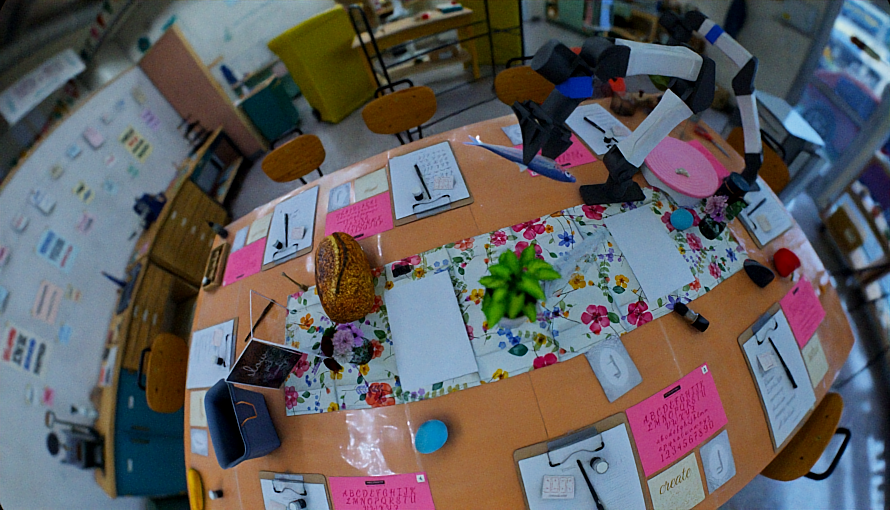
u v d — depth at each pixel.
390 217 0.767
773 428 0.231
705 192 0.508
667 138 0.630
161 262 1.385
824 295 0.286
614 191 0.599
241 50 3.138
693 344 0.412
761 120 0.646
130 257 1.346
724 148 0.643
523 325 0.535
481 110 2.289
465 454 0.427
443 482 0.403
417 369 0.526
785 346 0.302
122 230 1.281
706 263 0.484
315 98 2.635
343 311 0.571
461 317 0.565
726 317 0.408
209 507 0.381
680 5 1.447
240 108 2.514
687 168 0.559
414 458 0.438
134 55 1.923
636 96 0.828
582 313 0.517
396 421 0.484
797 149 0.516
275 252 0.801
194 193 1.844
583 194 0.650
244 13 2.591
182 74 1.661
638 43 0.288
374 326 0.604
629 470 0.329
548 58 0.323
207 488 0.416
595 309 0.514
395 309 0.607
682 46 0.277
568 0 2.982
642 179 0.653
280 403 0.542
